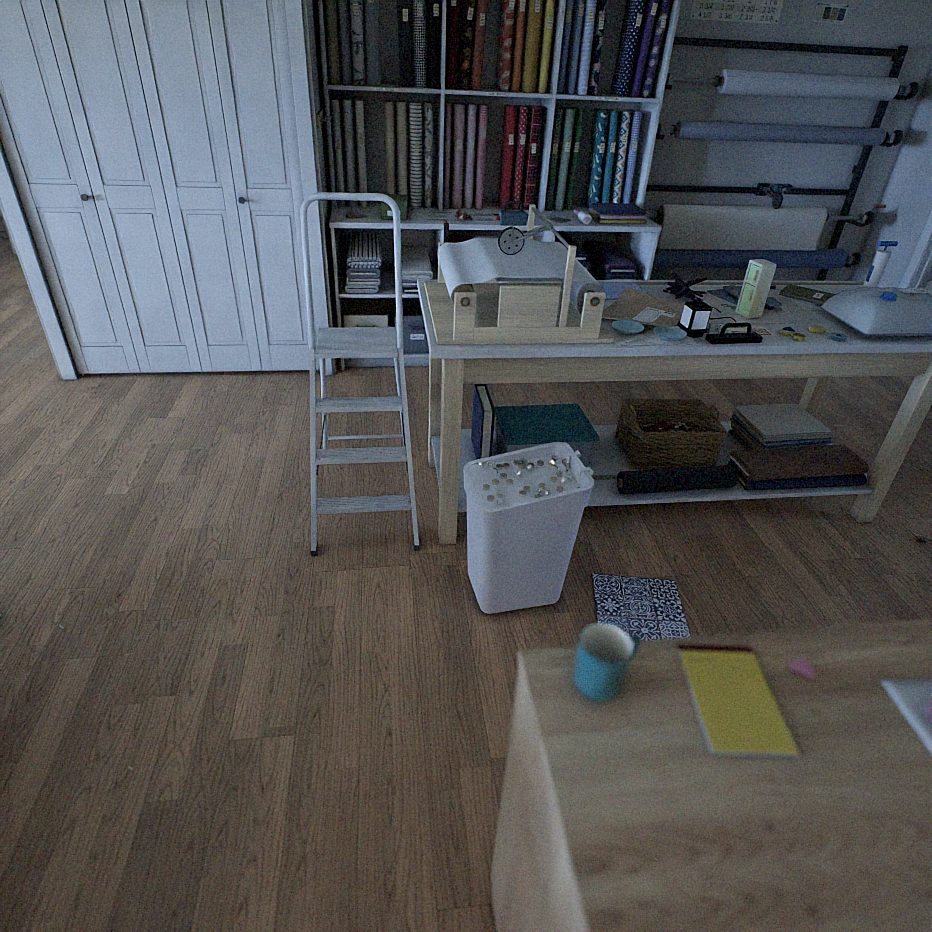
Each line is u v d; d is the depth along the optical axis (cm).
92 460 304.3
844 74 399.9
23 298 476.9
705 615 237.7
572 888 80.6
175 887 154.8
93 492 283.6
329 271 370.3
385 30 353.3
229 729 190.4
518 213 223.0
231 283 357.1
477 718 197.2
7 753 181.2
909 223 425.7
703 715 97.4
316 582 243.1
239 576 244.0
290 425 339.6
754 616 238.3
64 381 369.9
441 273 261.3
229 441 323.7
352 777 179.7
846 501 303.4
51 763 179.3
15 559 246.3
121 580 239.5
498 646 221.1
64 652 211.0
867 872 80.3
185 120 310.9
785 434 289.0
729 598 245.7
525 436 272.6
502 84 356.1
